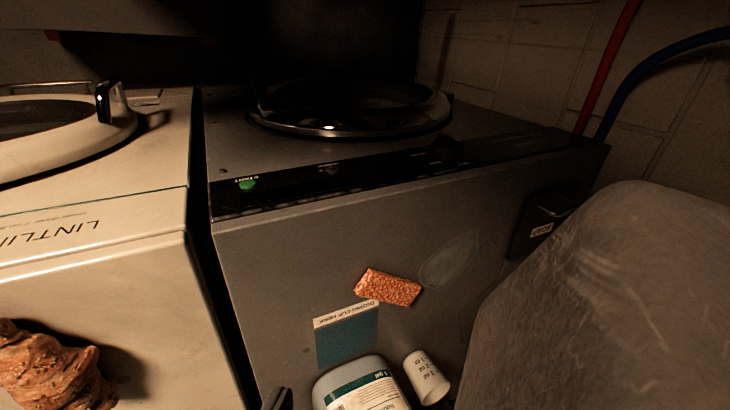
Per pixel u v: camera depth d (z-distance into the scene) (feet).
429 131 2.121
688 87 1.686
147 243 0.975
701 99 1.650
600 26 1.993
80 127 1.556
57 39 2.750
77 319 0.973
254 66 3.647
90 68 3.048
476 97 3.052
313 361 1.622
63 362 0.912
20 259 0.900
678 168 1.794
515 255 1.924
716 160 1.647
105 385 1.075
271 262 1.188
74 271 0.899
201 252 1.277
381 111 1.861
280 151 1.692
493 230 1.733
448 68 3.321
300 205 1.187
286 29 3.598
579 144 1.823
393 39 4.155
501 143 1.807
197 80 3.473
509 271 2.059
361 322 1.626
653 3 1.742
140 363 1.159
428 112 1.979
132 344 1.104
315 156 1.633
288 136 2.000
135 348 1.117
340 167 1.481
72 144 1.481
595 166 1.862
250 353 1.388
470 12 2.902
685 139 1.741
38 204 1.187
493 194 1.570
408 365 1.996
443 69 3.395
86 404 0.999
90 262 0.908
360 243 1.341
